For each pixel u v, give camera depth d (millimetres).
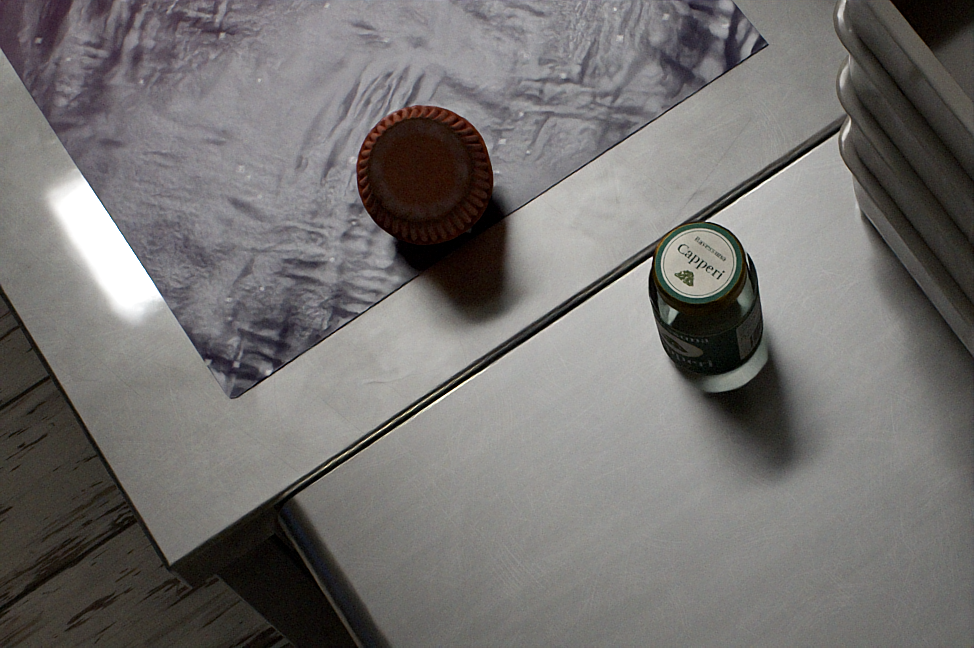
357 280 1131
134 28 1203
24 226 1165
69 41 1204
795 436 1071
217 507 1093
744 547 1053
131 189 1165
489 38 1176
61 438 2054
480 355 1109
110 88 1190
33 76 1199
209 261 1144
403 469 1087
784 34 1158
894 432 1066
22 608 1995
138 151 1174
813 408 1075
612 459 1077
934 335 1083
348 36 1186
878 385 1076
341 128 1165
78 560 2006
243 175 1161
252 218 1151
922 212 995
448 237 1113
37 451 2051
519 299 1118
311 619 1288
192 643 1964
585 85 1159
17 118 1191
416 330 1118
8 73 1202
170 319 1135
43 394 2073
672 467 1072
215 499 1095
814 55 1152
